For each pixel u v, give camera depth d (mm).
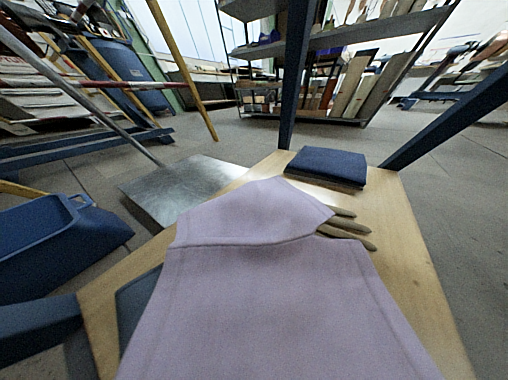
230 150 958
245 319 112
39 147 824
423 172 642
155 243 185
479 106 188
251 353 98
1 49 542
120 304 122
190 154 918
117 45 1597
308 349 103
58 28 632
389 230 190
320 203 223
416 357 100
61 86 346
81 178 692
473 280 285
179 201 433
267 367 93
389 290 135
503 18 2478
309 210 211
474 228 387
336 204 236
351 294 132
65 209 380
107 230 331
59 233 250
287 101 319
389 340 107
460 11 2612
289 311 117
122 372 90
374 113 1194
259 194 240
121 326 111
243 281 137
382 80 1060
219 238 159
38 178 706
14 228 321
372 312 121
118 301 125
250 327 108
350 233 180
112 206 510
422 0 723
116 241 359
